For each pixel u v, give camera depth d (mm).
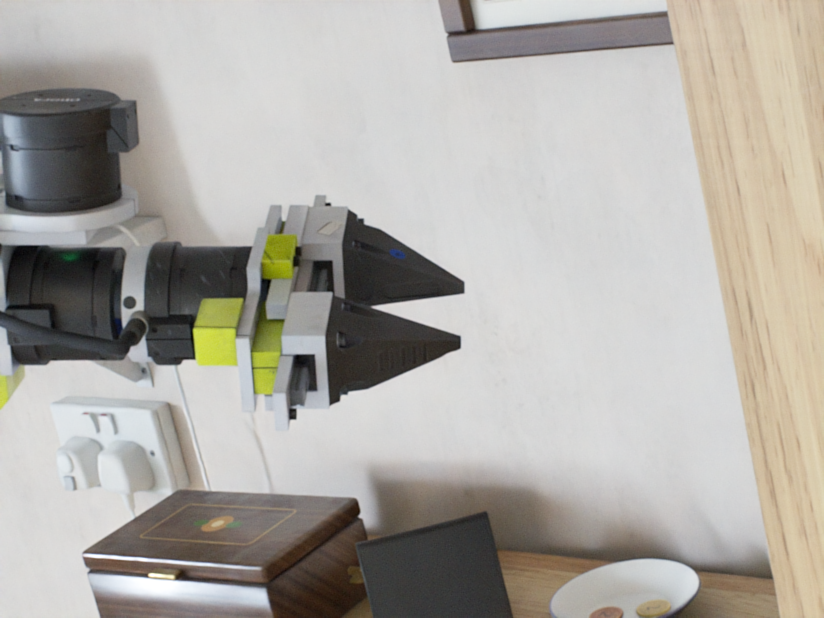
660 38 1358
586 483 1566
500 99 1486
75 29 1752
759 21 646
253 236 1703
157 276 981
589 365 1523
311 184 1639
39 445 2005
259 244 993
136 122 984
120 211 977
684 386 1473
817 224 660
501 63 1474
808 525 705
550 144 1472
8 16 1803
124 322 983
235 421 1803
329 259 1021
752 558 1490
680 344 1462
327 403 953
